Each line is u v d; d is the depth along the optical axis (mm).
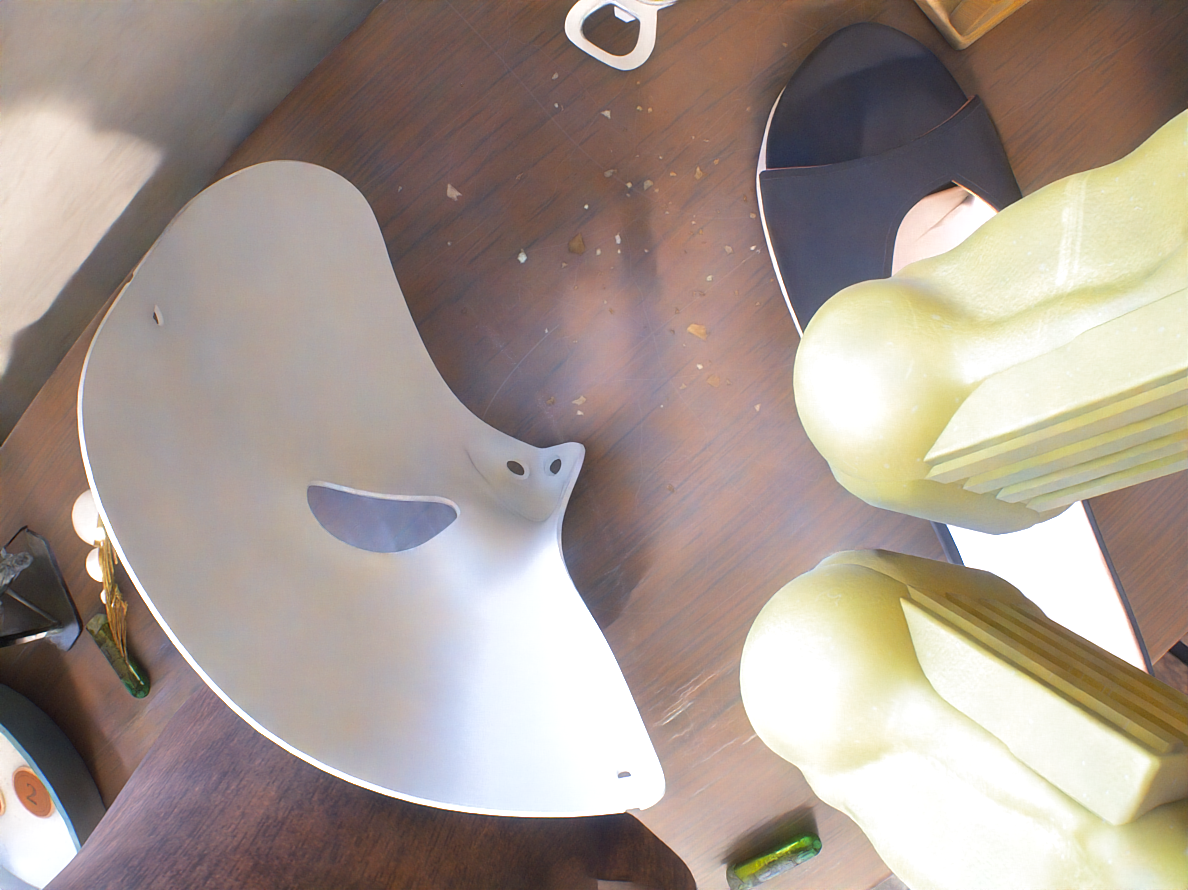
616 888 217
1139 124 255
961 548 239
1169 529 271
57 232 300
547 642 226
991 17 240
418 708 203
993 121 261
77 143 266
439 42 275
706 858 302
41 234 291
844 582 76
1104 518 273
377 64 278
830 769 76
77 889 134
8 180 249
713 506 286
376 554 231
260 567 205
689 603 290
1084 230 67
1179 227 58
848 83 252
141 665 316
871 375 75
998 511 84
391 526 297
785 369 278
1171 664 767
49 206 282
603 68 272
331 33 342
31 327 337
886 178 233
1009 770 61
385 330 279
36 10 198
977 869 62
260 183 239
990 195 231
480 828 196
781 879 301
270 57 322
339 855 161
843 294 80
